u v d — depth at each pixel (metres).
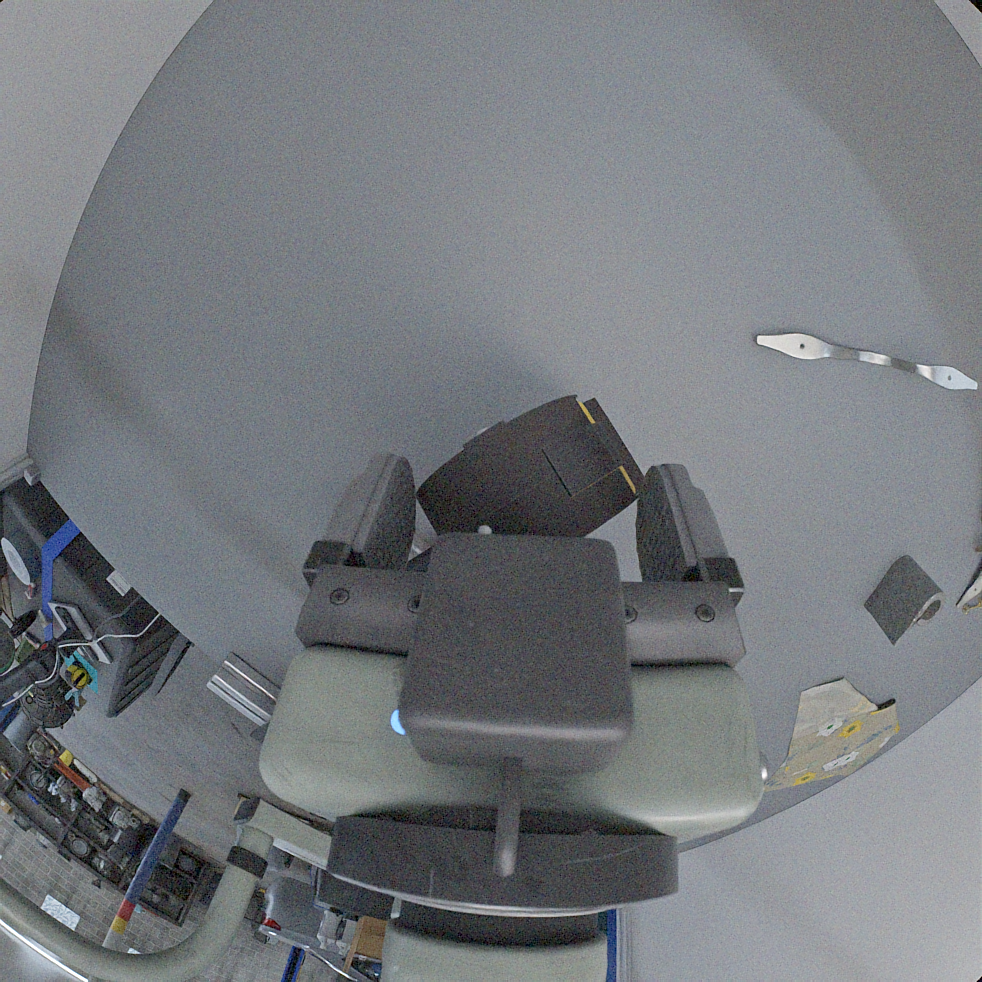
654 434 0.276
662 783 0.059
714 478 0.283
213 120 0.199
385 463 0.139
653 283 0.234
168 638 1.088
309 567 0.105
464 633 0.061
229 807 3.171
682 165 0.197
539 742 0.051
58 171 0.168
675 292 0.234
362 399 0.288
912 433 0.241
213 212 0.233
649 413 0.270
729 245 0.215
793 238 0.203
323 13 0.160
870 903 0.266
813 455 0.264
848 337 0.223
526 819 0.056
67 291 0.263
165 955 0.119
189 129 0.201
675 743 0.064
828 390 0.242
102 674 0.955
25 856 3.155
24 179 0.142
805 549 0.298
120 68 0.138
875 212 0.178
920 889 0.217
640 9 0.146
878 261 0.194
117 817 4.670
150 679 1.274
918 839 0.282
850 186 0.176
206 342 0.279
